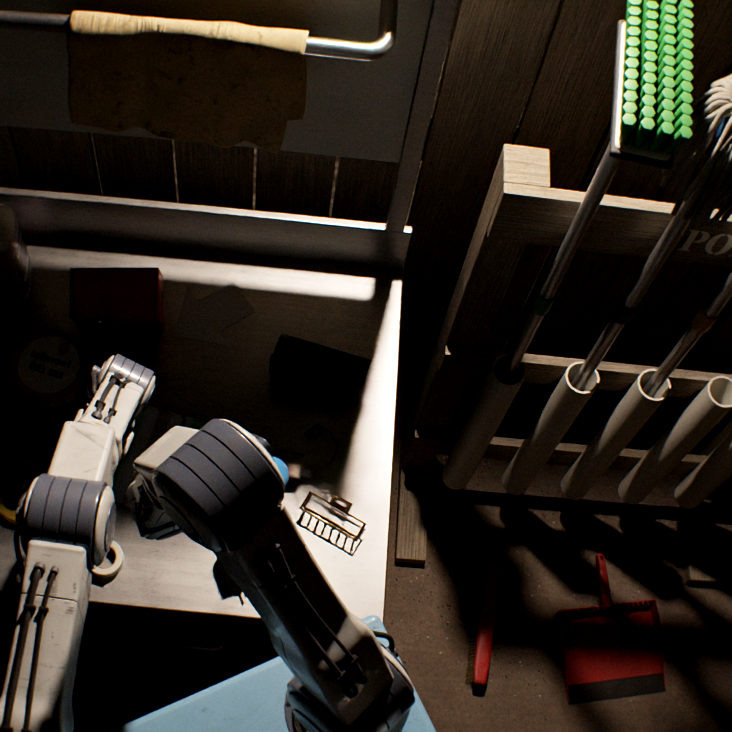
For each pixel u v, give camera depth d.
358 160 1.979
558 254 1.706
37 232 1.919
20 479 1.690
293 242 1.906
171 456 0.948
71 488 1.144
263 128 1.451
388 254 1.924
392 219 1.825
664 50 1.302
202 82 1.374
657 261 1.688
